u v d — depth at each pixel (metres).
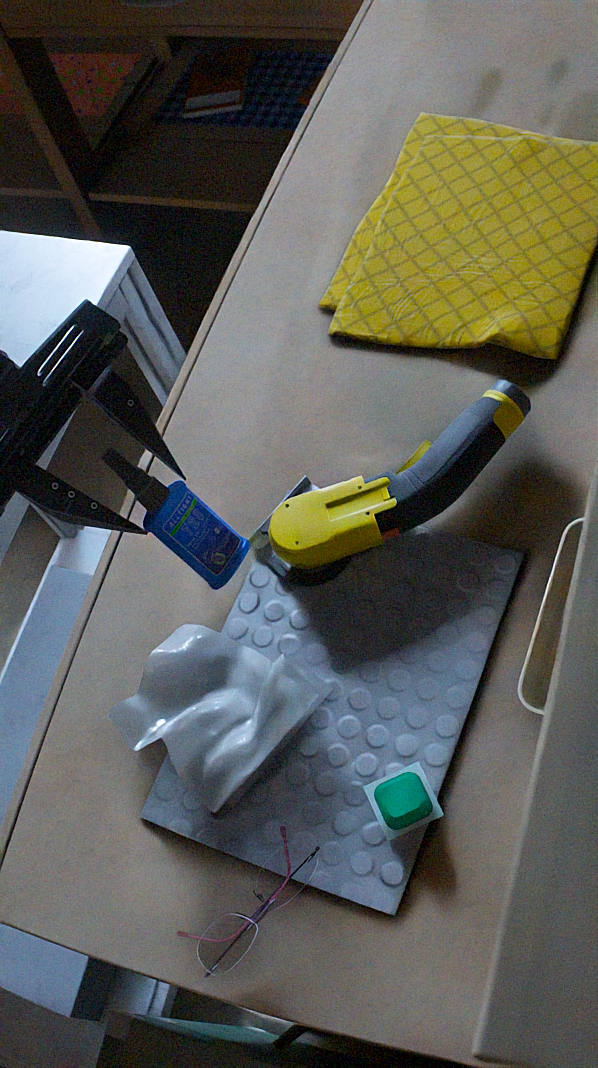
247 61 2.261
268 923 0.719
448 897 0.728
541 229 1.057
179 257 2.307
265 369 0.994
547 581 0.863
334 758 0.784
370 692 0.812
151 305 1.109
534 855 0.349
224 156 2.112
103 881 0.736
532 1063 0.310
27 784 0.780
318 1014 0.682
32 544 1.923
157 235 2.350
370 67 1.233
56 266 1.038
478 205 1.081
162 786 0.774
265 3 1.579
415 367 0.986
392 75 1.222
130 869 0.742
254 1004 0.686
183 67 2.294
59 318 0.999
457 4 1.295
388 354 0.996
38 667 1.519
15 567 1.897
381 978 0.697
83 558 1.734
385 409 0.962
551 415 0.950
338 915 0.723
